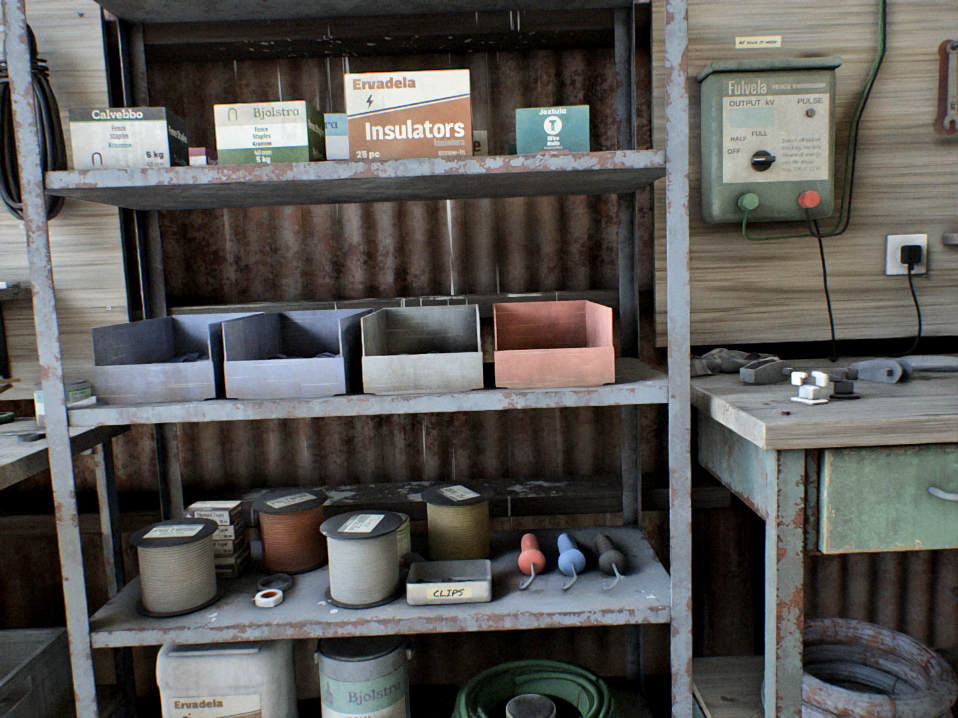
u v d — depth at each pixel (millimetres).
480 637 1851
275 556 1454
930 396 1142
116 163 1183
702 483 1691
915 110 1552
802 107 1453
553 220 1733
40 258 1164
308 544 1464
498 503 1655
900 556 1842
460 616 1246
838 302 1595
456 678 1870
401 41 1581
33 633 1553
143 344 1408
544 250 1751
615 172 1210
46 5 1500
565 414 1792
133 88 1534
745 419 1069
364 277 1740
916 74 1544
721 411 1175
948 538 1044
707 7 1522
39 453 1273
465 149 1189
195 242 1729
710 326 1596
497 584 1366
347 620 1246
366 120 1184
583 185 1386
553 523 1825
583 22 1542
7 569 1809
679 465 1219
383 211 1730
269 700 1378
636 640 1688
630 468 1642
